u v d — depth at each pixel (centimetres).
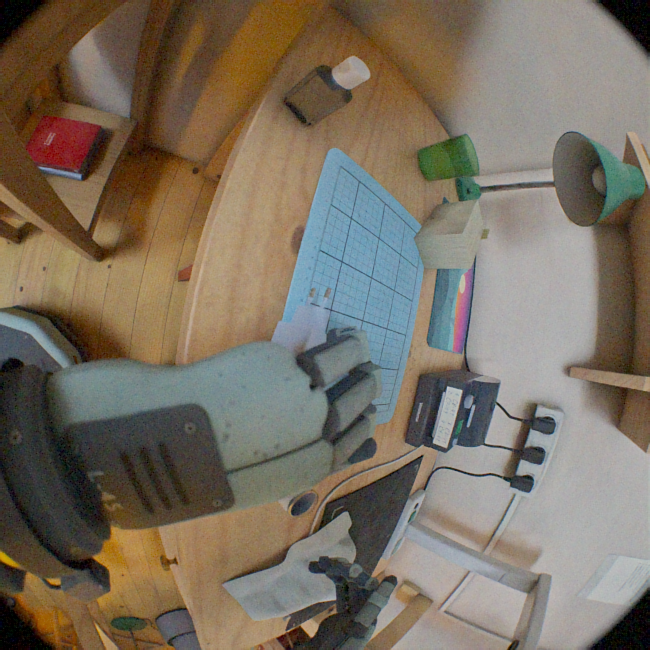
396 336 32.3
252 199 17.9
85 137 31.8
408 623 31.4
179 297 80.0
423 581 43.8
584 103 17.1
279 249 20.1
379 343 30.0
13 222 34.7
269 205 19.0
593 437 27.5
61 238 28.1
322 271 23.0
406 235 31.9
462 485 47.6
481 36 17.2
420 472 48.5
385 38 24.4
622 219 24.4
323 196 22.1
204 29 22.6
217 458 5.3
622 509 15.4
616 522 15.1
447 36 20.1
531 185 36.5
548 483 32.2
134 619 48.2
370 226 26.8
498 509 38.7
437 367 44.1
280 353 7.0
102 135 36.5
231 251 17.5
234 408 5.7
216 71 34.8
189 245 79.9
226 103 46.0
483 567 29.1
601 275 31.0
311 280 22.3
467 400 34.4
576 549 19.7
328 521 28.2
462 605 32.1
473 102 32.8
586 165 18.7
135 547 64.1
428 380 36.9
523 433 40.4
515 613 20.5
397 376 33.8
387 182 28.8
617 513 16.0
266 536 22.0
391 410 34.0
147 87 31.9
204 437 5.1
